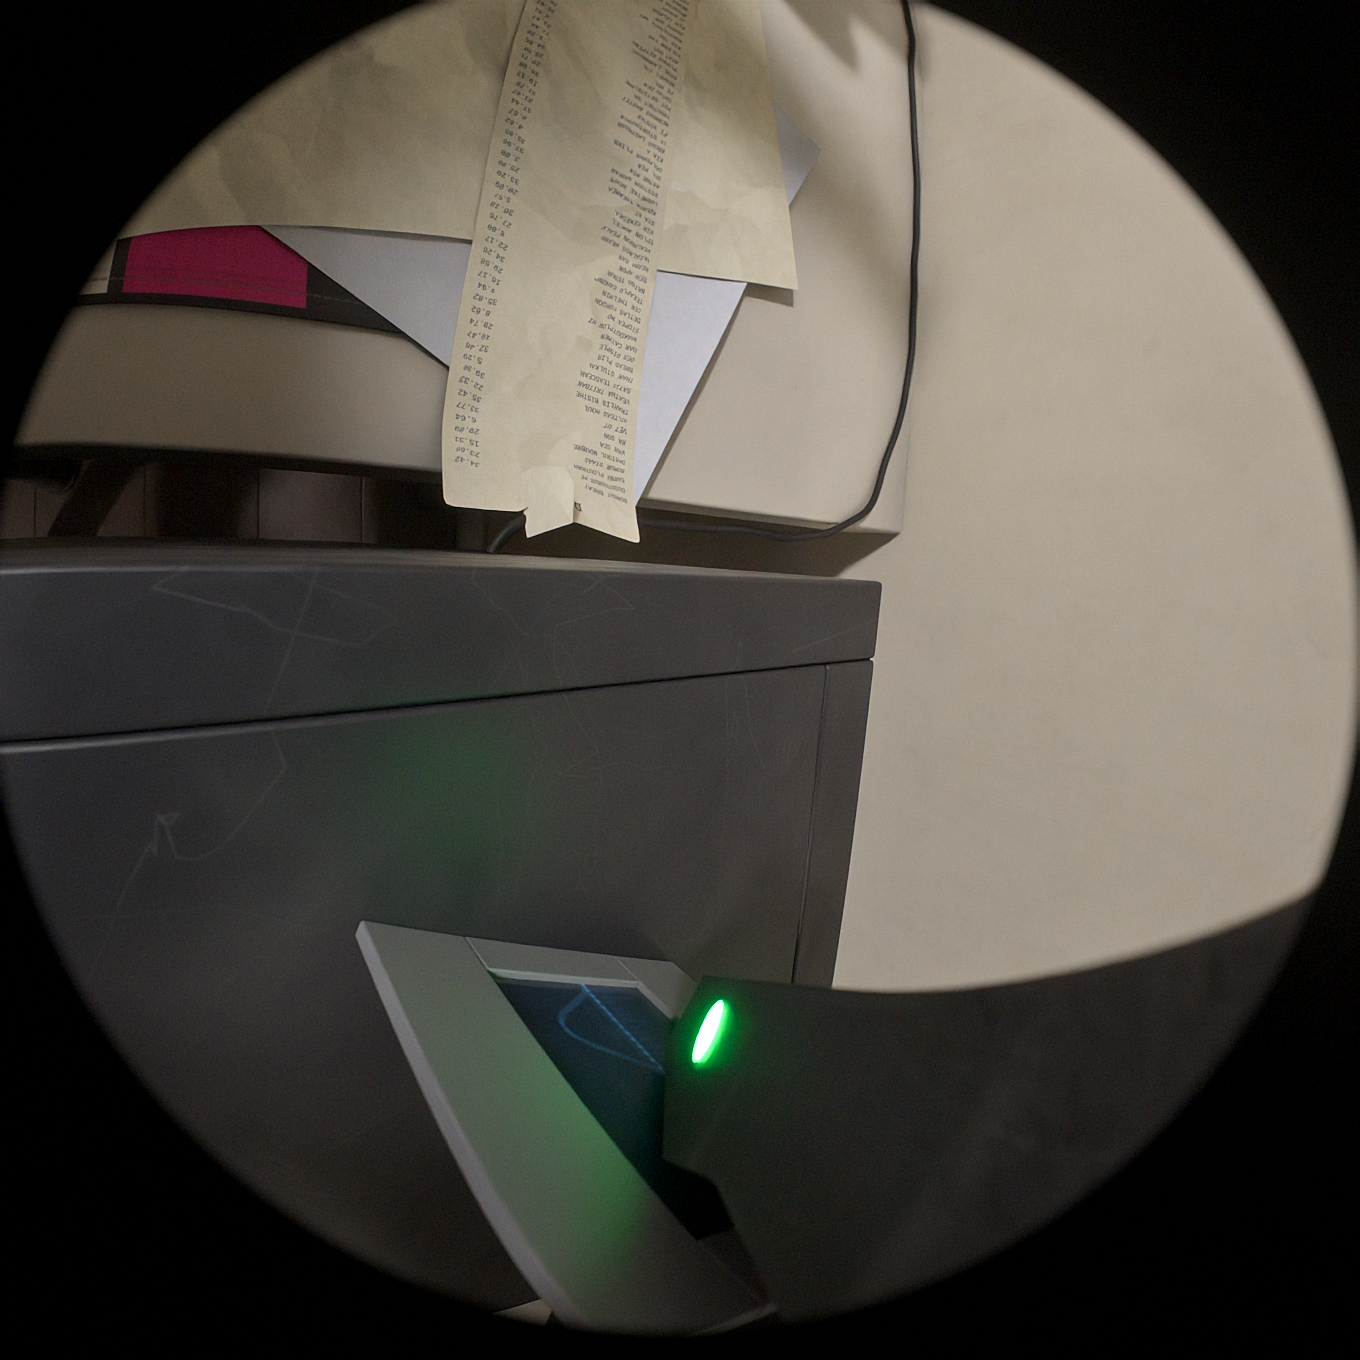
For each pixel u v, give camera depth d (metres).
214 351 0.147
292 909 0.057
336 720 0.057
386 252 0.167
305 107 0.141
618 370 0.225
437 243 0.175
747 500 0.279
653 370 0.234
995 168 0.299
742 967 0.104
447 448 0.186
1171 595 0.256
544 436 0.208
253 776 0.053
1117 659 0.276
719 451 0.264
